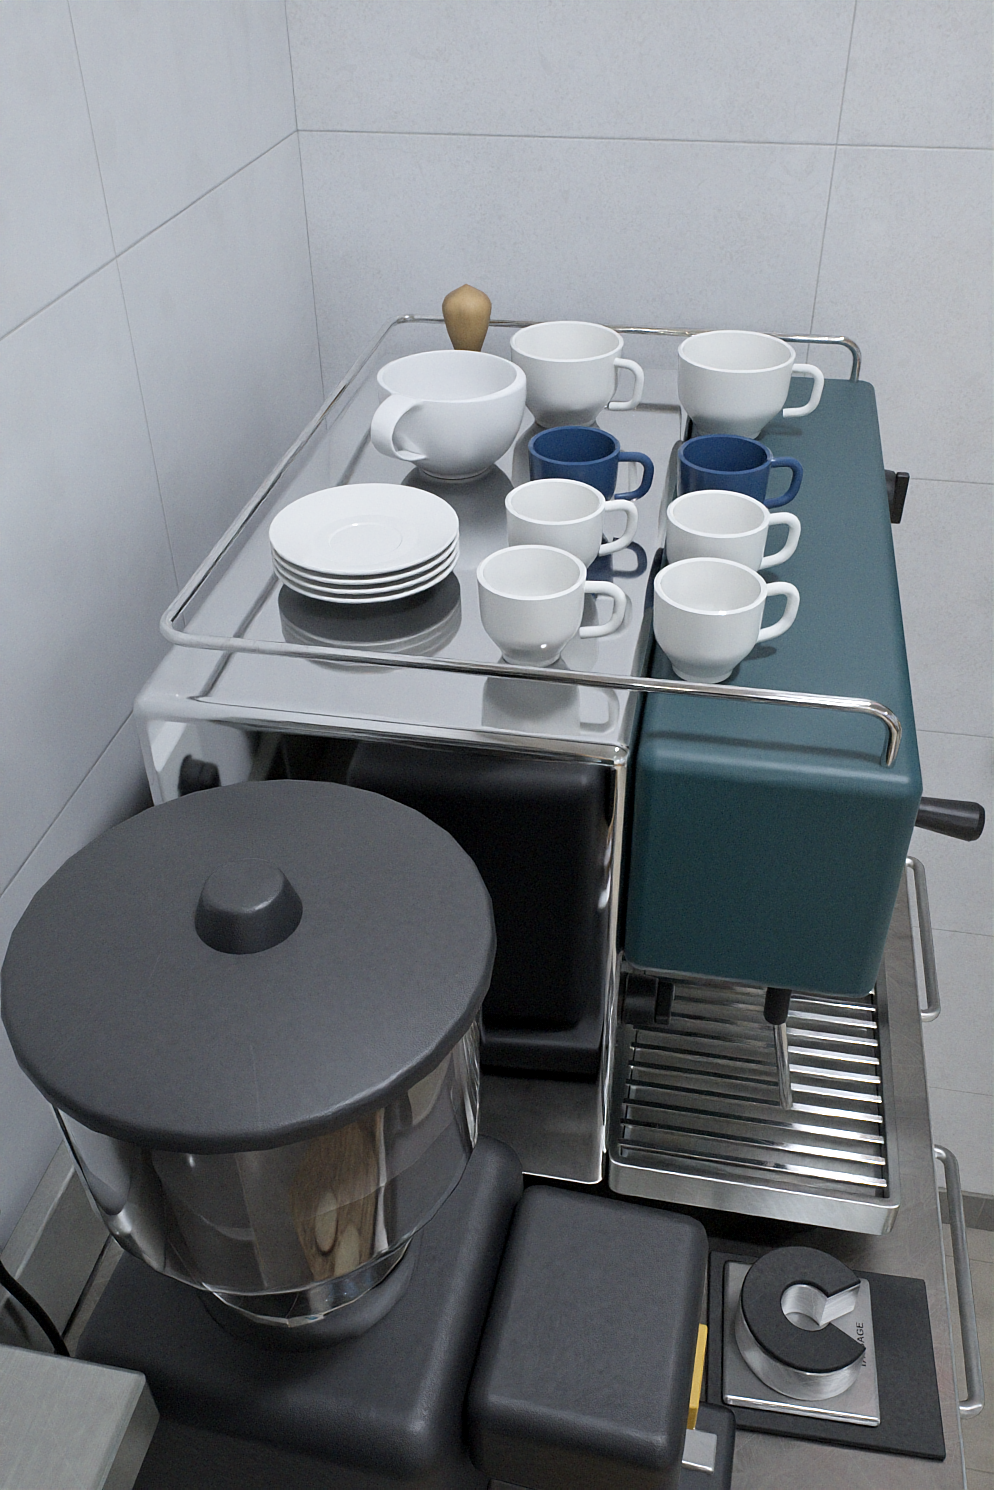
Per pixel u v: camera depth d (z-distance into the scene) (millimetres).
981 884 1520
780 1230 926
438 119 1126
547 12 1060
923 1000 1653
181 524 997
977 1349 947
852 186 1094
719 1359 846
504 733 686
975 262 1111
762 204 1116
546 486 807
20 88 721
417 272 1212
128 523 907
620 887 732
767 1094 960
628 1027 980
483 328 1032
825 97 1057
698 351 991
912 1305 873
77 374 816
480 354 946
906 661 742
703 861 702
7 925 801
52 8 744
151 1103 412
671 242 1150
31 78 730
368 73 1115
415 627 772
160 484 952
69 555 830
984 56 1018
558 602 694
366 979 450
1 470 742
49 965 460
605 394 976
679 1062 985
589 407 976
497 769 692
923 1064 1044
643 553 841
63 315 792
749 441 850
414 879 492
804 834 677
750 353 995
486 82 1101
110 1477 372
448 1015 440
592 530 772
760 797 668
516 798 701
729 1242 919
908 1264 904
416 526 819
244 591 809
